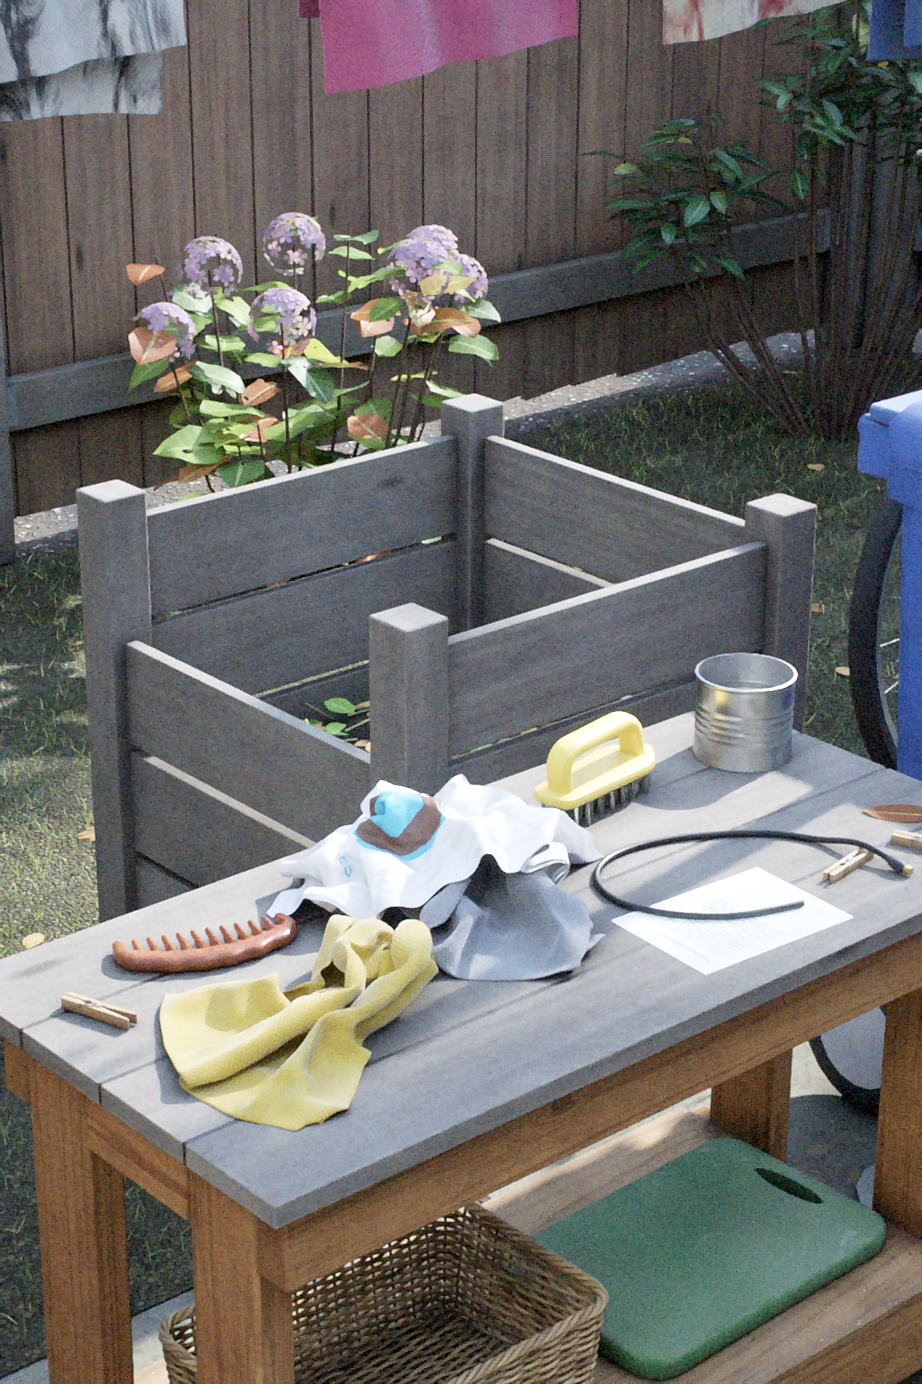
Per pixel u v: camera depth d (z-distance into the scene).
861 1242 2.714
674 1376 2.547
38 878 3.829
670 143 6.005
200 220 5.217
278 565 3.563
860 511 5.344
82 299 5.088
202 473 4.477
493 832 2.393
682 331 6.203
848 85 5.548
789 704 2.714
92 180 5.025
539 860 2.393
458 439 3.710
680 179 6.054
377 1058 2.192
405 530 3.696
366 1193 2.101
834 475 5.557
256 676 3.595
